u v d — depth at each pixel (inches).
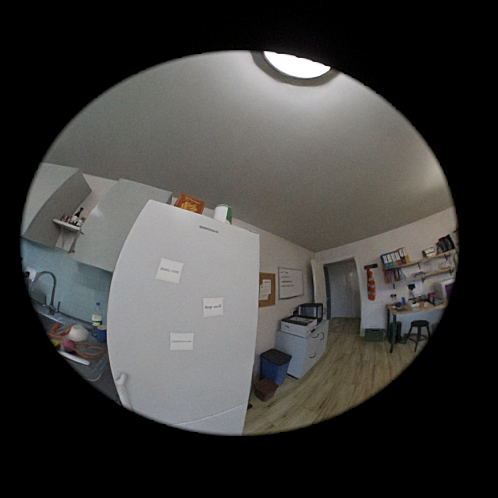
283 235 70.64
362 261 61.29
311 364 25.57
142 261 10.10
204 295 12.87
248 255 19.36
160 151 20.06
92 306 12.53
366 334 31.20
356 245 68.92
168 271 11.48
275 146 20.23
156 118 10.50
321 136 14.39
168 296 10.43
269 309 47.28
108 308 5.86
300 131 14.80
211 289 13.70
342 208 38.11
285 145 19.45
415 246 24.42
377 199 26.25
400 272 29.93
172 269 11.84
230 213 26.54
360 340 32.27
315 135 14.67
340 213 41.64
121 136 11.23
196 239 15.07
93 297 13.79
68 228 11.44
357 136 10.17
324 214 44.78
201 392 5.13
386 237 46.43
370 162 14.81
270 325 43.92
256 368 29.42
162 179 30.45
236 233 19.60
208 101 9.21
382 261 44.66
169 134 15.75
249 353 12.00
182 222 14.66
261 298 46.44
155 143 17.21
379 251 50.25
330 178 26.01
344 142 13.42
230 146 21.23
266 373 23.60
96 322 10.09
